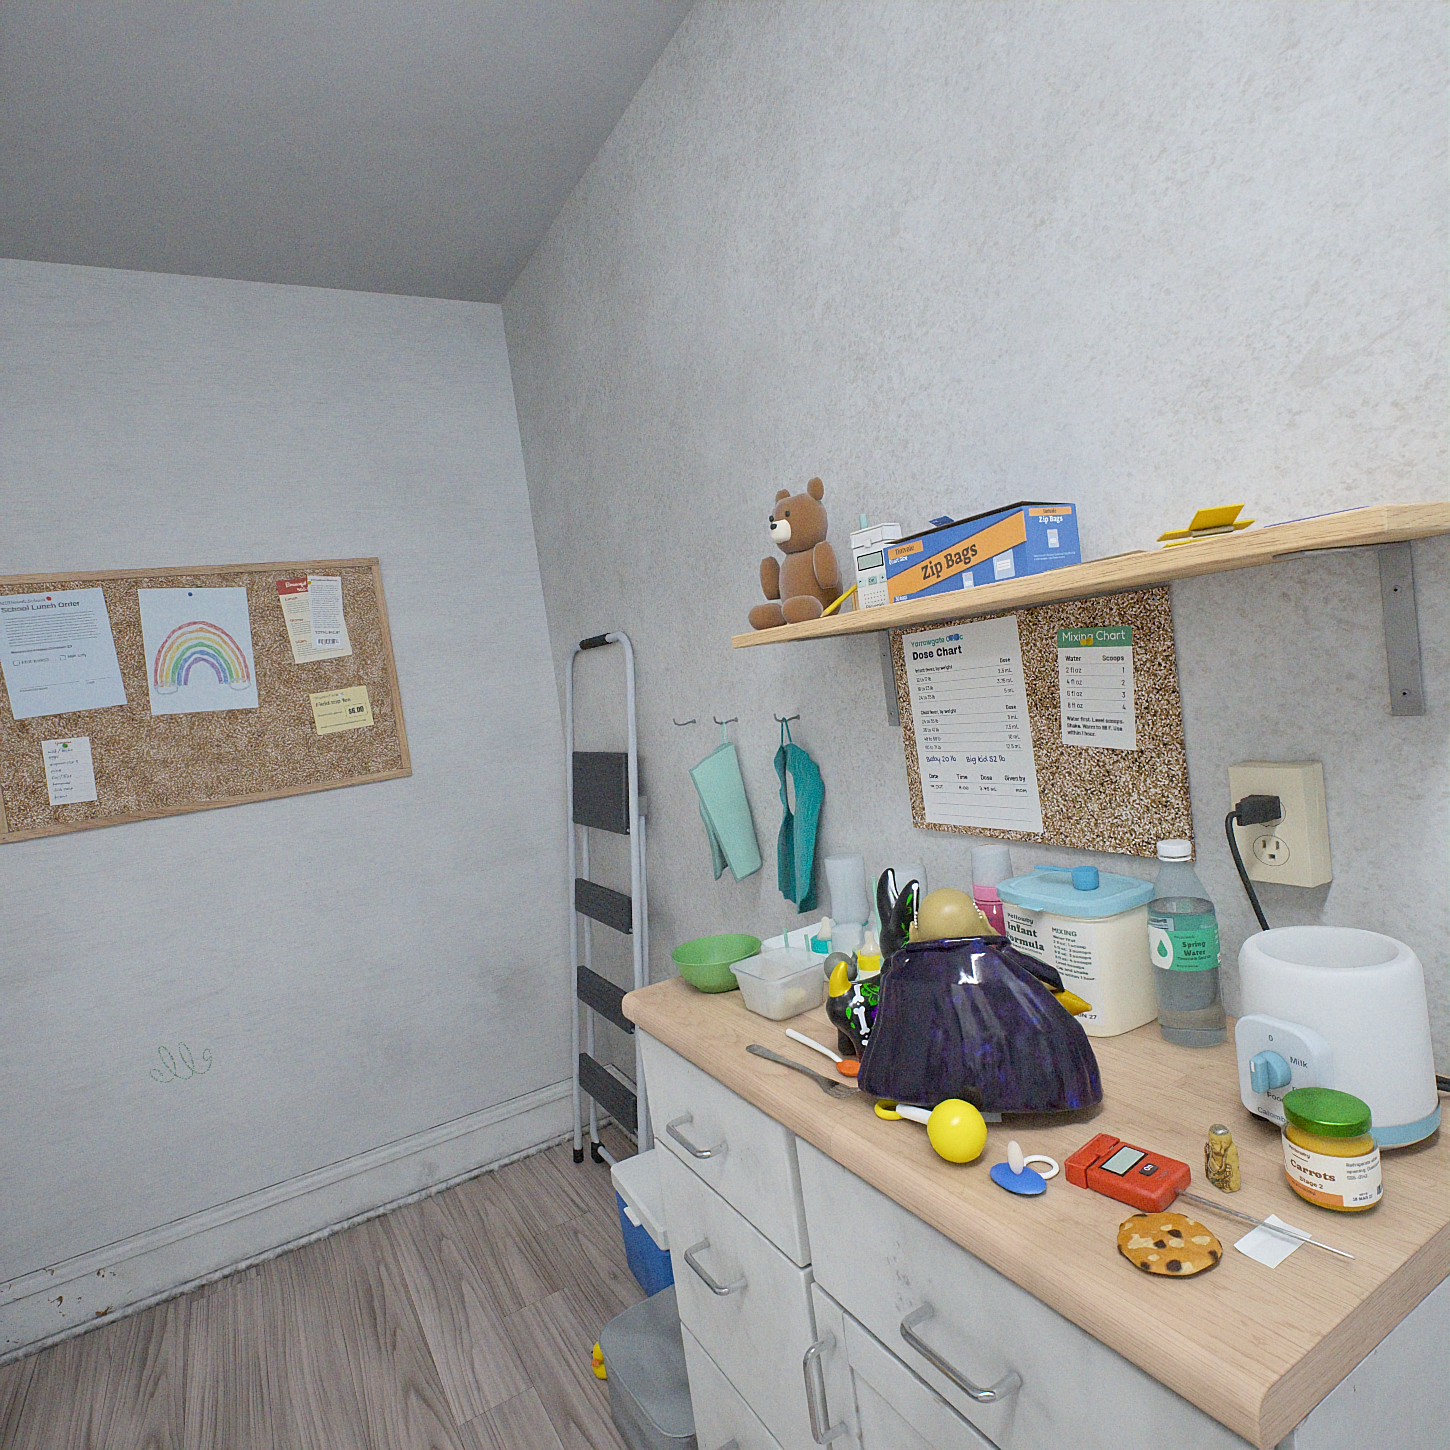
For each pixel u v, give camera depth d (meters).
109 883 2.112
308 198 1.954
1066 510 0.954
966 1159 0.736
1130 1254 0.604
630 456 2.013
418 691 2.471
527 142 1.863
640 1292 1.941
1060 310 1.012
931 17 1.108
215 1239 2.196
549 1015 2.648
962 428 1.162
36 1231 2.036
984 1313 0.703
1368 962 0.745
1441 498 0.733
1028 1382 0.670
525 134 1.835
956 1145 0.731
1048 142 0.994
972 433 1.149
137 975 2.138
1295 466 0.825
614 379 2.025
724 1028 1.100
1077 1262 0.614
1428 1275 0.593
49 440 2.065
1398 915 0.806
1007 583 0.881
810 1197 0.914
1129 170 0.919
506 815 2.590
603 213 1.951
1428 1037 0.685
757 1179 1.012
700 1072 1.105
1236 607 0.890
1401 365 0.743
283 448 2.309
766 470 1.560
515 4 1.487
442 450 2.511
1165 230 0.896
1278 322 0.819
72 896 2.077
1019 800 1.157
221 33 1.462
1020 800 1.155
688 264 1.681
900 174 1.190
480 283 2.454
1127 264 0.936
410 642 2.461
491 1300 1.980
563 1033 2.669
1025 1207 0.681
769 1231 1.006
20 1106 2.024
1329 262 0.777
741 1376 1.134
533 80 1.676
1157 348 0.921
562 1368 1.752
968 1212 0.689
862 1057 0.866
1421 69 0.703
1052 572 0.834
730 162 1.517
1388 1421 0.565
